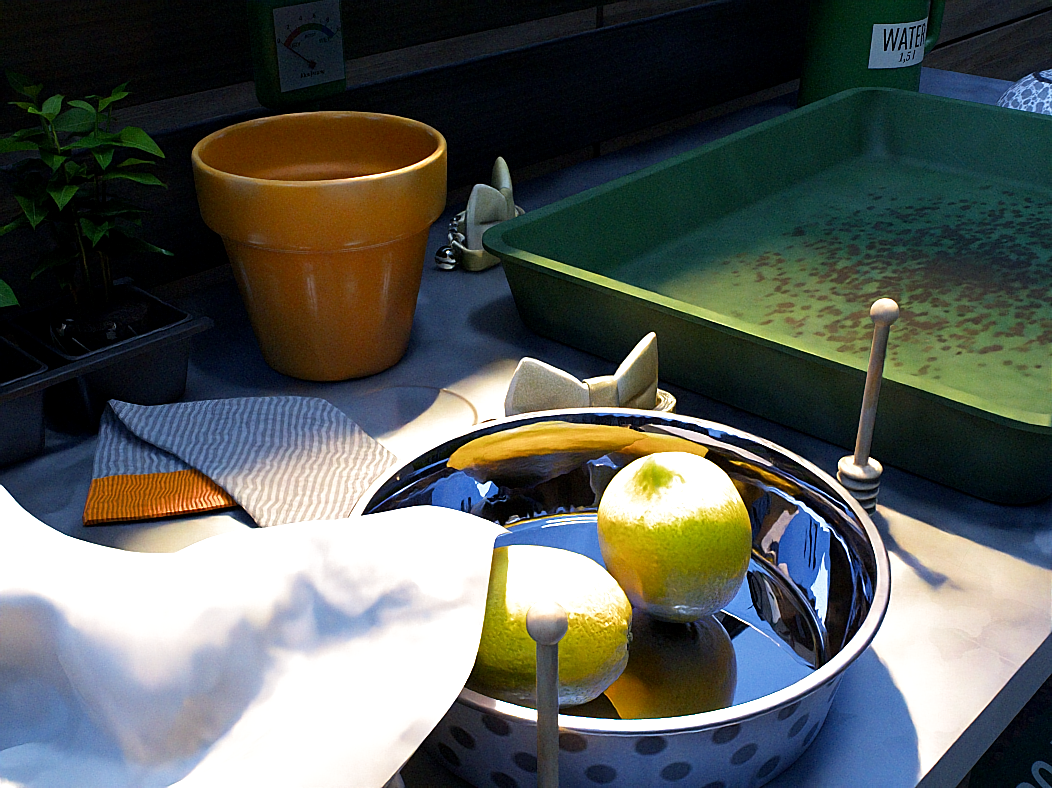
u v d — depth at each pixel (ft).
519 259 2.331
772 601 1.671
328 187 2.027
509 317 2.563
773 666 1.552
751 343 2.067
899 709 1.511
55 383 1.987
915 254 2.821
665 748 1.271
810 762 1.433
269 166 2.407
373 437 2.118
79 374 2.014
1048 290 2.639
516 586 1.396
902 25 3.647
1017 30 6.902
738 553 1.524
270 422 2.079
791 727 1.348
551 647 1.127
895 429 1.955
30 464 2.045
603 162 3.522
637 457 1.822
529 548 1.457
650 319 2.208
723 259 2.811
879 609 1.395
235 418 2.086
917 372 2.297
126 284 2.314
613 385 1.990
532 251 2.532
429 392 2.265
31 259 2.463
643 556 1.503
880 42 3.659
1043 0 7.026
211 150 2.264
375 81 3.015
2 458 2.016
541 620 1.106
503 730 1.294
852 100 3.424
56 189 1.961
